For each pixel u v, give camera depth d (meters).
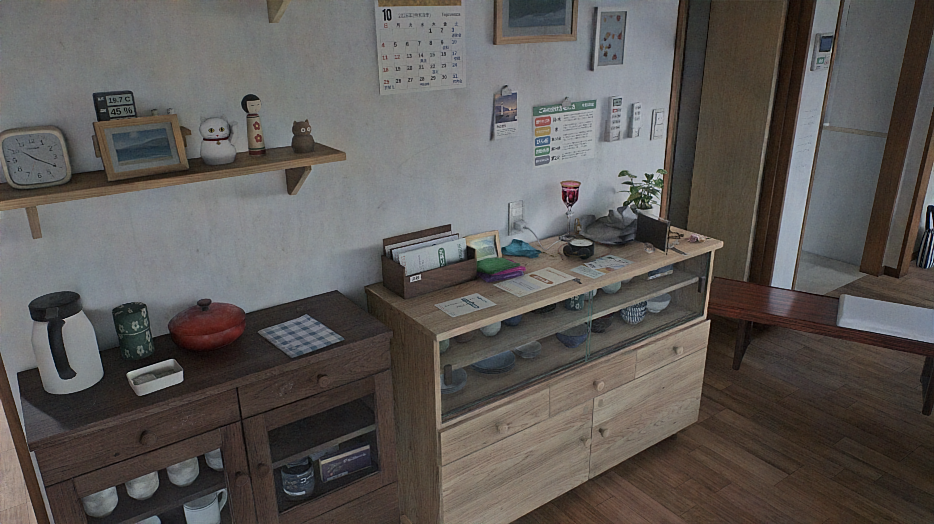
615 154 2.633
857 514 2.368
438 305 1.963
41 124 1.513
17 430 1.659
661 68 2.647
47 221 1.574
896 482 2.522
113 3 1.528
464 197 2.263
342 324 1.833
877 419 2.904
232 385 1.570
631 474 2.588
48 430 1.387
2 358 1.600
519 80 2.258
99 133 1.466
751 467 2.616
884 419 2.903
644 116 2.668
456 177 2.220
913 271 4.485
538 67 2.290
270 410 1.657
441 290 2.070
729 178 3.610
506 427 2.022
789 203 3.505
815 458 2.662
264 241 1.897
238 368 1.616
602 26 2.387
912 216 4.225
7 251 1.544
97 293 1.681
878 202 4.302
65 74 1.513
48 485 1.406
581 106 2.452
